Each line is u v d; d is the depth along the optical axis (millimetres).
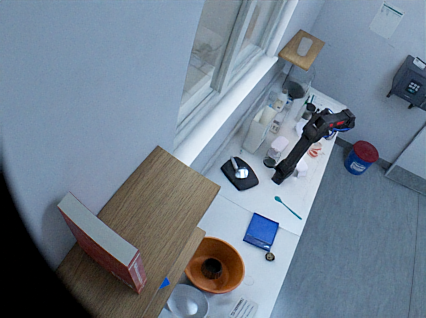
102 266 392
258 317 964
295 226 1451
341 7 2839
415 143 3111
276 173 1604
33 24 209
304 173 1741
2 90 178
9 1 160
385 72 3019
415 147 3130
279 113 2076
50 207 303
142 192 596
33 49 220
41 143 270
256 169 1634
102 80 392
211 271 1040
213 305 921
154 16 473
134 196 575
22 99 218
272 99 2127
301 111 2051
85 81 347
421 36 2808
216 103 1352
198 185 699
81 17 292
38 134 260
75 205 320
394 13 2768
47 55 249
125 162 570
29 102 232
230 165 1539
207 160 1428
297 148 1543
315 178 1774
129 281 360
